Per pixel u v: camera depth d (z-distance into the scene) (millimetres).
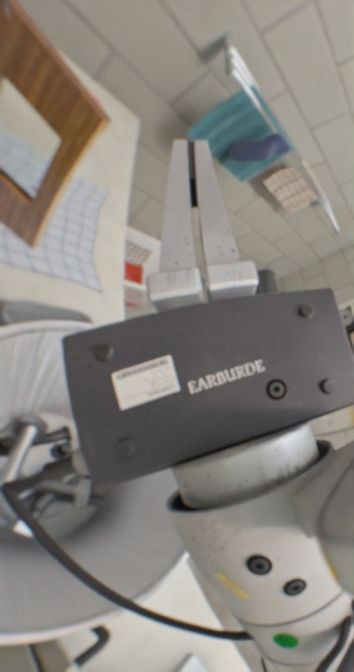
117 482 56
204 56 412
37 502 159
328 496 55
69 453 239
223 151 675
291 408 90
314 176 1144
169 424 68
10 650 68
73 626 69
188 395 72
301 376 94
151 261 1153
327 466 80
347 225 1707
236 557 57
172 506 70
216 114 523
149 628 242
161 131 593
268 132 655
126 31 278
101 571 134
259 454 69
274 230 1525
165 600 290
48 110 108
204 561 58
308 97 670
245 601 58
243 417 81
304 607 62
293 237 1675
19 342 93
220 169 894
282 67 526
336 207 1468
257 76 534
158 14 275
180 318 73
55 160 144
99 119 131
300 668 60
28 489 152
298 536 64
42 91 95
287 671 61
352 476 64
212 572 57
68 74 94
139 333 65
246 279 87
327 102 711
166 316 71
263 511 60
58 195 175
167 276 71
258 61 484
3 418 155
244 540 57
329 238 1822
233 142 652
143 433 63
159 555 160
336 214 1544
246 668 347
